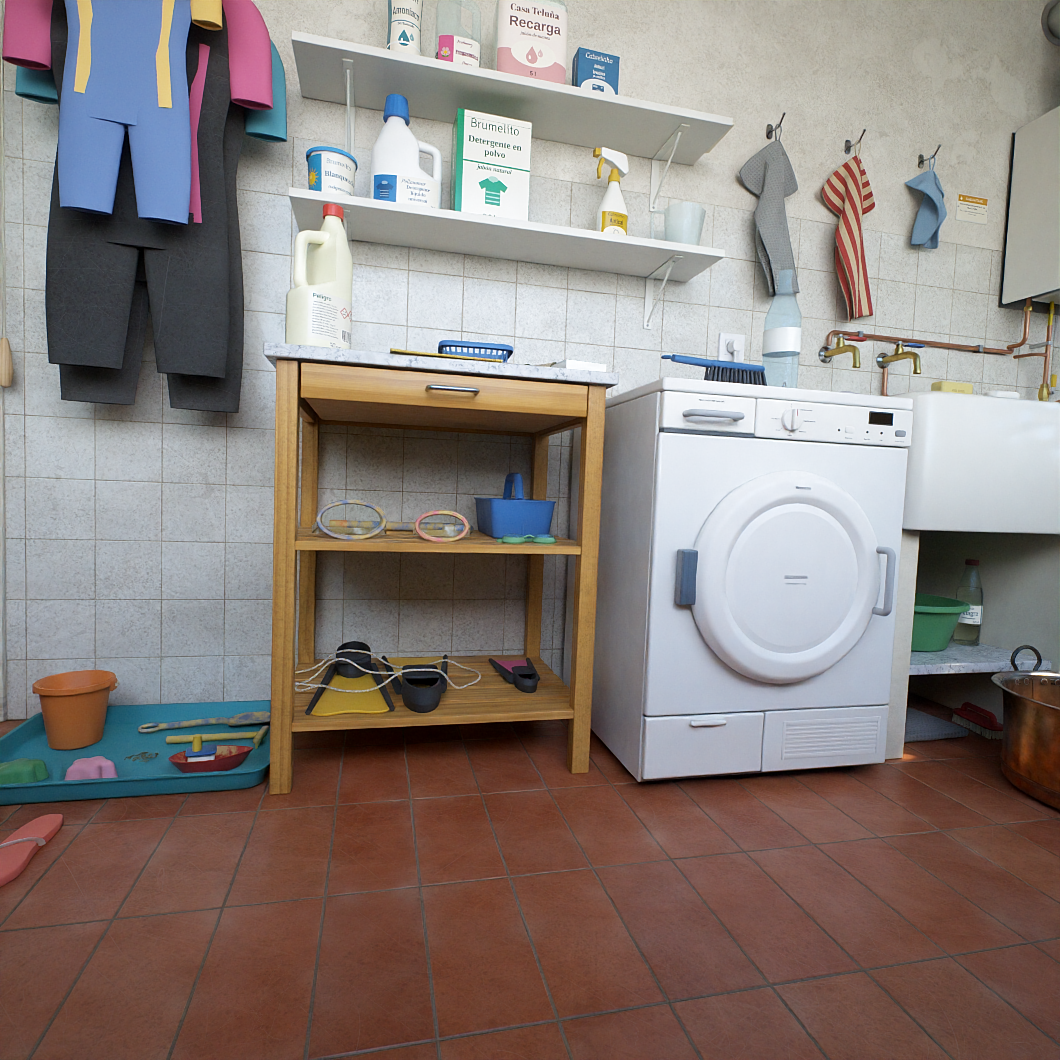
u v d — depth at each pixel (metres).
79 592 1.587
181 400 1.486
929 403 1.444
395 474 1.748
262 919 0.890
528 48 1.580
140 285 1.449
